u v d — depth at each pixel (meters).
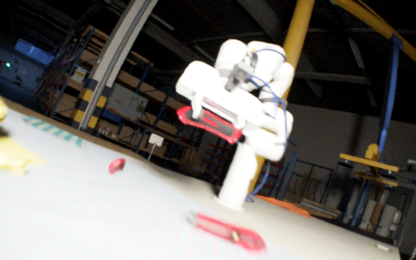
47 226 0.202
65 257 0.170
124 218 0.340
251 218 0.801
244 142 0.487
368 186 4.270
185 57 12.789
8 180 0.244
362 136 8.519
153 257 0.253
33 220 0.197
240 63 0.487
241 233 0.406
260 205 1.365
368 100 8.749
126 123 9.003
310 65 9.291
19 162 0.280
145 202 0.484
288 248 0.529
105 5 9.422
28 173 0.307
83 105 4.015
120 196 0.446
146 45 14.708
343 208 7.443
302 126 10.574
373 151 2.379
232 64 0.559
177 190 0.801
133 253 0.242
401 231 5.743
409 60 5.768
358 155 8.401
